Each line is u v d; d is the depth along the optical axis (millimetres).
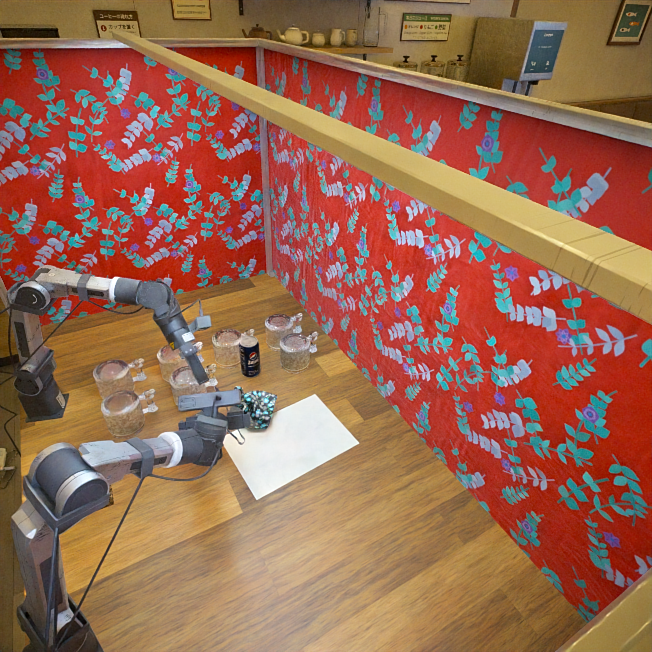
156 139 1374
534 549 910
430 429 1126
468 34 3386
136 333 1492
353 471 1087
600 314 654
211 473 1068
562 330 717
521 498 904
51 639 645
